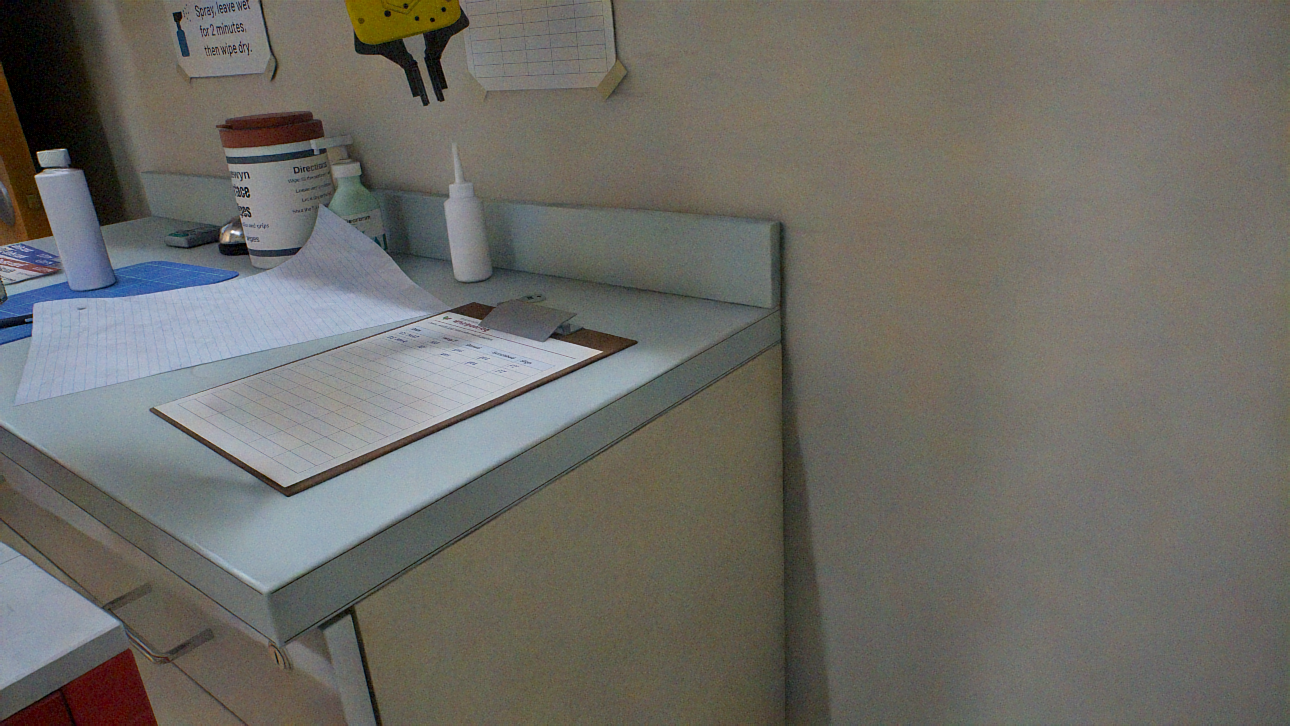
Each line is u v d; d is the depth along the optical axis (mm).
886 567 832
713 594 795
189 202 1456
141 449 598
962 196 671
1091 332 644
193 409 649
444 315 837
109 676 386
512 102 941
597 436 617
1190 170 572
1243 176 555
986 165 652
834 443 822
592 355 701
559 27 861
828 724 949
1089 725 751
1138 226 602
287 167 1045
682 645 766
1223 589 645
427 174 1073
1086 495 687
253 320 878
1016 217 651
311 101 1178
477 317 823
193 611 595
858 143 710
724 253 801
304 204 1068
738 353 755
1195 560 651
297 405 643
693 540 750
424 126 1047
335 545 461
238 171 1047
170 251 1249
